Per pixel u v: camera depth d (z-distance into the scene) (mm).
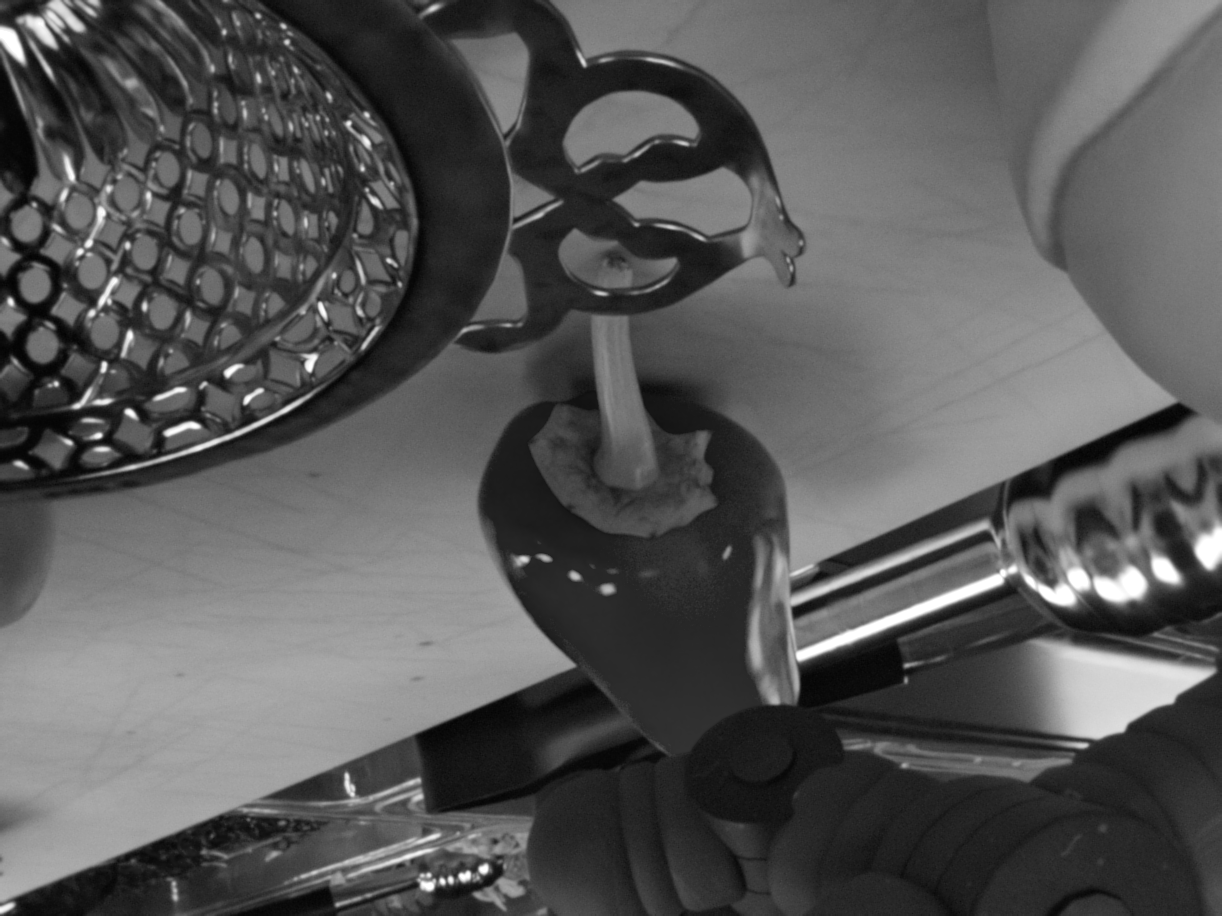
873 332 203
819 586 300
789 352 205
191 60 124
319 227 118
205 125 126
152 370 133
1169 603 247
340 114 100
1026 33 93
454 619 288
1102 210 94
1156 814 95
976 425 235
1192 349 97
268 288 125
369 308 181
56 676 292
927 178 170
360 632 288
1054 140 94
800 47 146
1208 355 96
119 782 373
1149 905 92
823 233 178
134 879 948
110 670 292
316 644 292
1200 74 80
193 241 163
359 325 121
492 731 366
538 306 119
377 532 244
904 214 177
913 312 199
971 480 256
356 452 217
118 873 902
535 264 113
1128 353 107
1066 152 95
